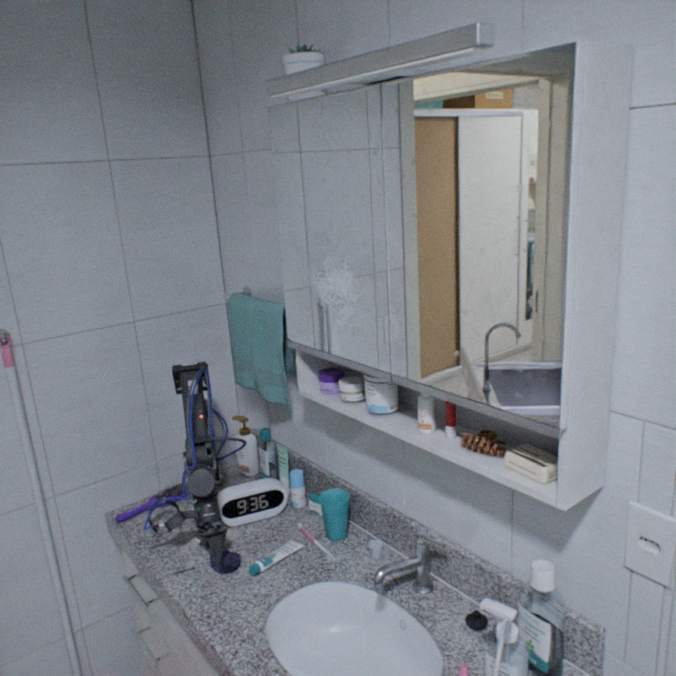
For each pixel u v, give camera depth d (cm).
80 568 181.2
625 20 82.4
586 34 86.9
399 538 145.0
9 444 162.8
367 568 141.5
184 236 182.4
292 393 174.3
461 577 130.4
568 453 91.0
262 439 177.5
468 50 79.8
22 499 167.5
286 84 111.9
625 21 82.4
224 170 177.5
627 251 89.0
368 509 152.7
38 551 172.7
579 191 80.5
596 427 94.9
